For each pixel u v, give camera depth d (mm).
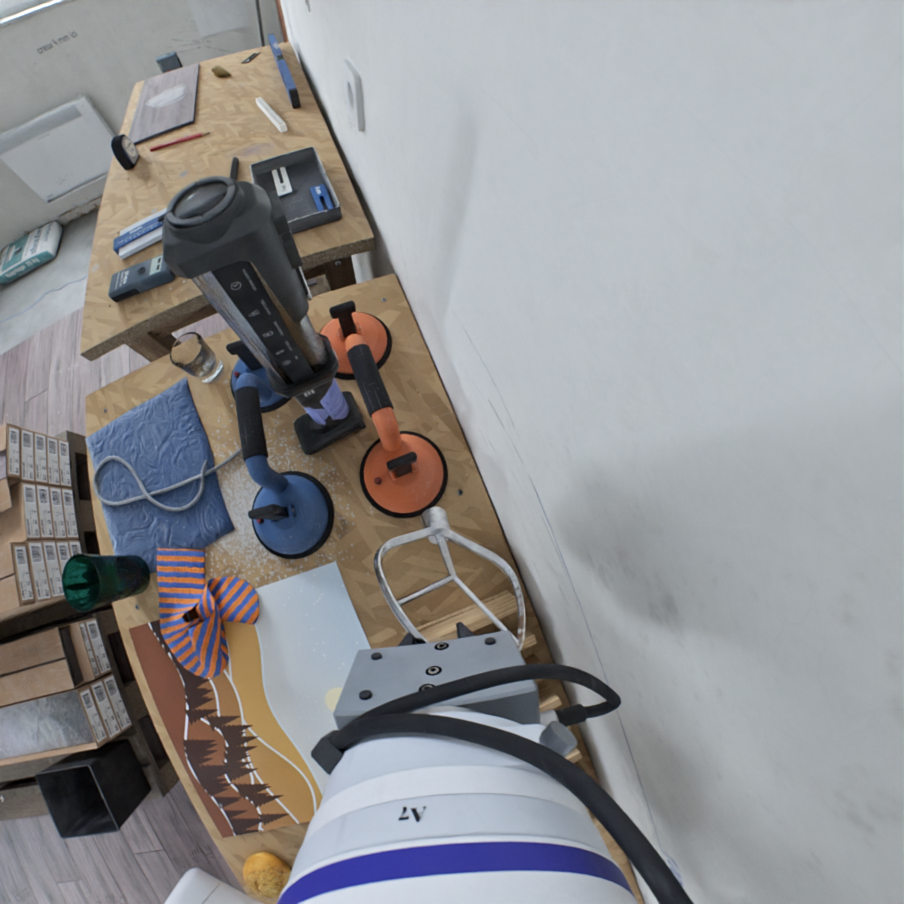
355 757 83
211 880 174
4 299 1203
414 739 84
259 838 293
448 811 56
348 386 455
